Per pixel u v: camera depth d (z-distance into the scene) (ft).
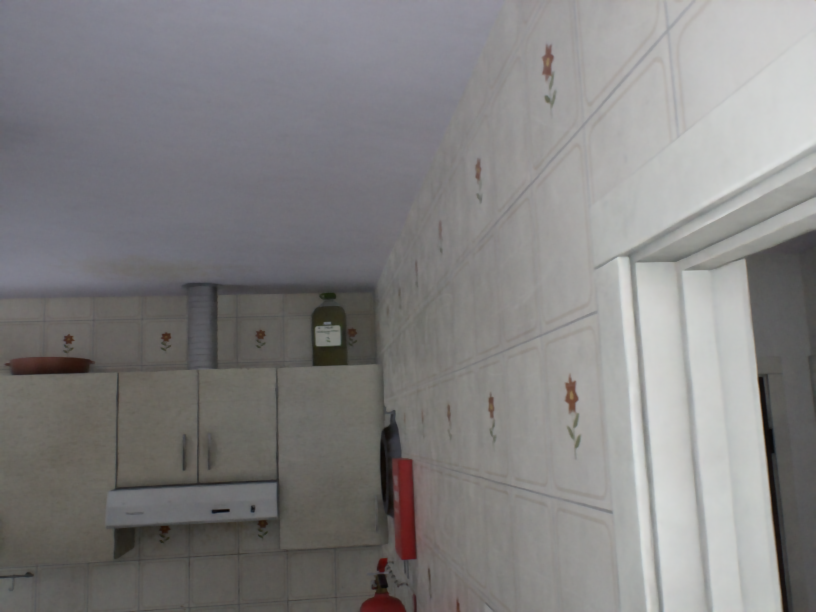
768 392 9.624
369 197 6.839
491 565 4.265
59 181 6.089
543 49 3.159
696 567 2.200
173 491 9.347
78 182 6.131
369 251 8.909
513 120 3.633
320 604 10.779
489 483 4.273
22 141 5.253
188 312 10.455
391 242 8.522
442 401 5.732
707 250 2.145
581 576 2.837
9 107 4.715
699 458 2.215
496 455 4.098
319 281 10.566
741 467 2.262
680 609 2.176
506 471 3.896
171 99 4.695
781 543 9.376
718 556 2.176
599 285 2.498
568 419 2.945
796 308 9.867
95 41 3.977
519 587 3.694
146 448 9.783
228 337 11.186
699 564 2.202
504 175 3.817
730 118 1.711
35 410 9.688
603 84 2.535
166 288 10.622
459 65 4.405
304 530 9.868
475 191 4.475
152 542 10.631
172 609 10.532
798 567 9.306
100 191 6.374
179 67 4.294
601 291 2.482
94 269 9.264
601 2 2.538
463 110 4.765
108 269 9.295
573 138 2.828
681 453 2.246
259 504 9.374
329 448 10.065
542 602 3.328
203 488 9.404
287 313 11.345
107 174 5.973
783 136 1.523
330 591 10.823
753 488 2.257
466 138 4.694
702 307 2.285
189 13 3.750
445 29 4.000
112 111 4.833
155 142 5.367
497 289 4.004
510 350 3.771
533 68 3.301
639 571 2.237
